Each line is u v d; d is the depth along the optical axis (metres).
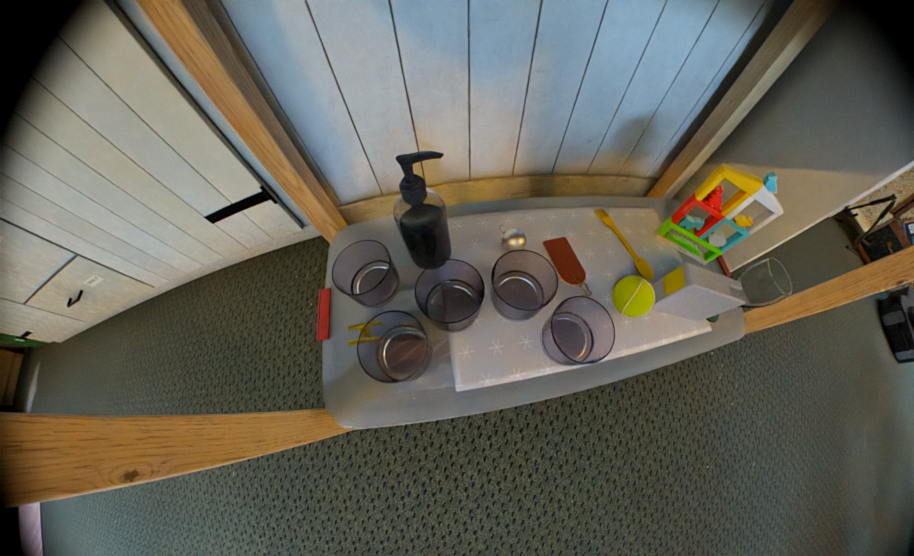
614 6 0.179
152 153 0.191
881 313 0.534
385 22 0.187
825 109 0.138
